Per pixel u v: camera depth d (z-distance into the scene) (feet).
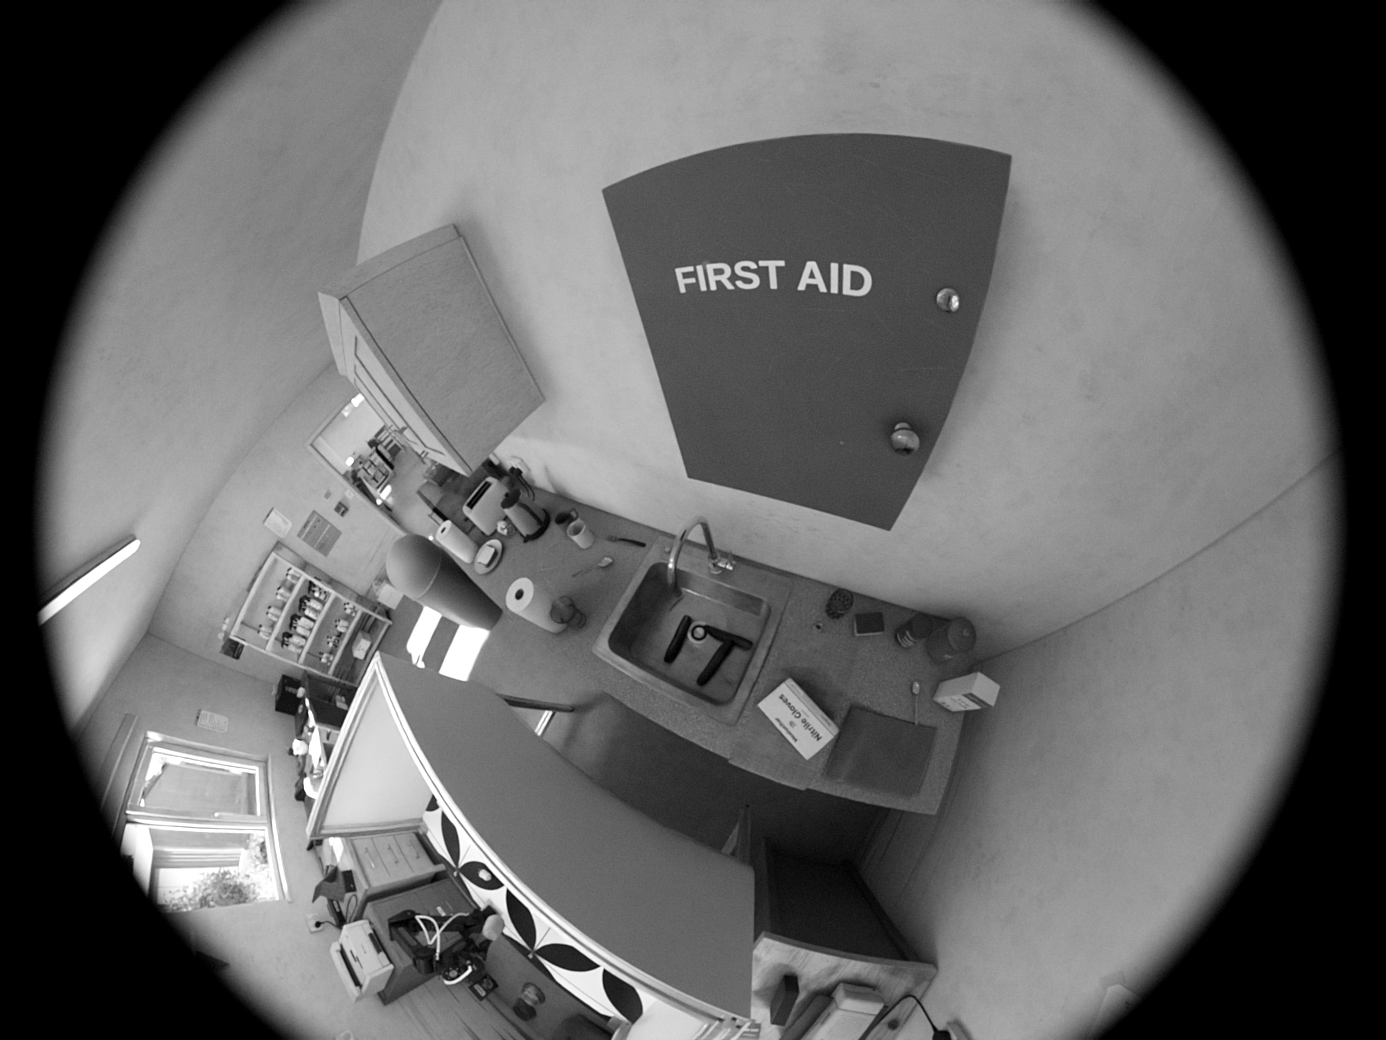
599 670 2.827
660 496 3.094
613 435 2.583
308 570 4.610
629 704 2.563
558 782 2.078
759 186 0.437
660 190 0.519
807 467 1.228
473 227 1.081
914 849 1.576
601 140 0.581
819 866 2.284
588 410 2.435
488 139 0.517
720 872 1.449
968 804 1.375
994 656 2.316
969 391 0.892
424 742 1.309
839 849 2.603
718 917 0.855
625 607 3.229
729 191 0.475
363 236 1.094
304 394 3.547
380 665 1.693
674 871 1.332
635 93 0.370
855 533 2.113
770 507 2.390
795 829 3.074
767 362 0.922
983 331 0.662
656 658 3.345
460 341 1.594
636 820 2.010
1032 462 0.863
